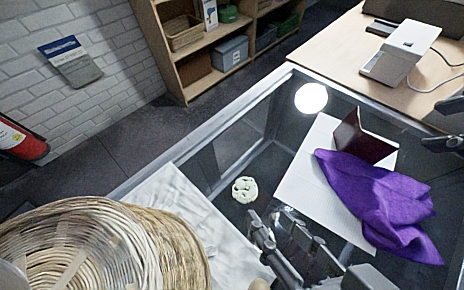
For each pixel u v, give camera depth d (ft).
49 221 0.674
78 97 4.503
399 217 1.117
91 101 4.768
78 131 4.973
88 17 3.786
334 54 2.221
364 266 0.541
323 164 1.350
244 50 6.453
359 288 0.487
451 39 2.362
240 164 3.177
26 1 3.110
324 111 2.354
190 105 5.964
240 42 6.034
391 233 1.028
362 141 1.229
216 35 5.188
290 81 2.338
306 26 8.693
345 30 2.530
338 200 1.266
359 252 3.655
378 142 1.157
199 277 0.896
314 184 1.331
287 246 1.824
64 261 0.620
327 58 2.179
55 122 4.460
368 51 2.245
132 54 4.824
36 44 3.483
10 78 3.500
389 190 1.233
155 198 1.292
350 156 1.369
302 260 1.758
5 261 0.581
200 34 4.915
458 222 3.925
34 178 4.644
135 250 0.608
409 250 1.063
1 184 4.446
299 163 1.426
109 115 5.339
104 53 4.360
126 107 5.588
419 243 1.050
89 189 4.462
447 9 2.221
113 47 4.411
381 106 1.777
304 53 2.243
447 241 3.735
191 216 1.222
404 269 3.492
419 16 2.414
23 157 3.959
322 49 2.285
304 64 2.122
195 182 2.248
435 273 3.450
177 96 5.928
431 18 2.353
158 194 1.307
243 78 6.668
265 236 0.780
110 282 0.586
